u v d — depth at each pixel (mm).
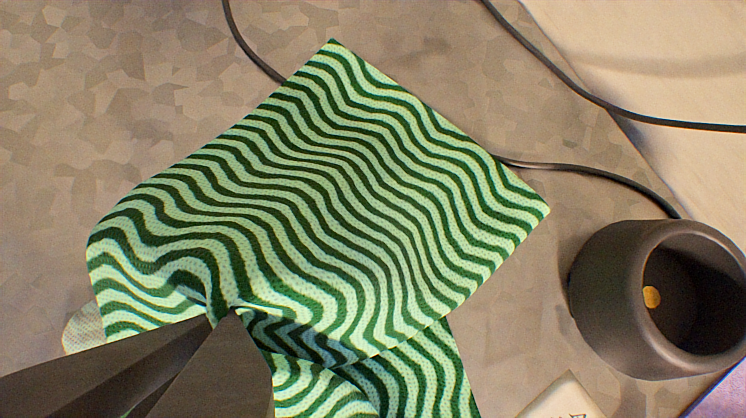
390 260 196
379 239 198
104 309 176
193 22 264
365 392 221
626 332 208
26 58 248
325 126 246
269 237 161
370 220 202
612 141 273
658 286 240
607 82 283
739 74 213
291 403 156
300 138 236
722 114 231
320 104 253
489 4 284
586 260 235
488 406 228
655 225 215
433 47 276
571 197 261
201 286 135
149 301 162
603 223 259
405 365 226
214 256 142
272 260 150
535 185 261
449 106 267
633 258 208
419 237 220
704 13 212
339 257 174
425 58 274
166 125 247
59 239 226
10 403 72
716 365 199
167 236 155
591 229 257
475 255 231
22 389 77
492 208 242
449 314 237
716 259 222
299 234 171
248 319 164
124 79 251
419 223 224
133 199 181
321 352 191
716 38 213
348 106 256
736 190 247
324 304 160
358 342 189
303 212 184
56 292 220
